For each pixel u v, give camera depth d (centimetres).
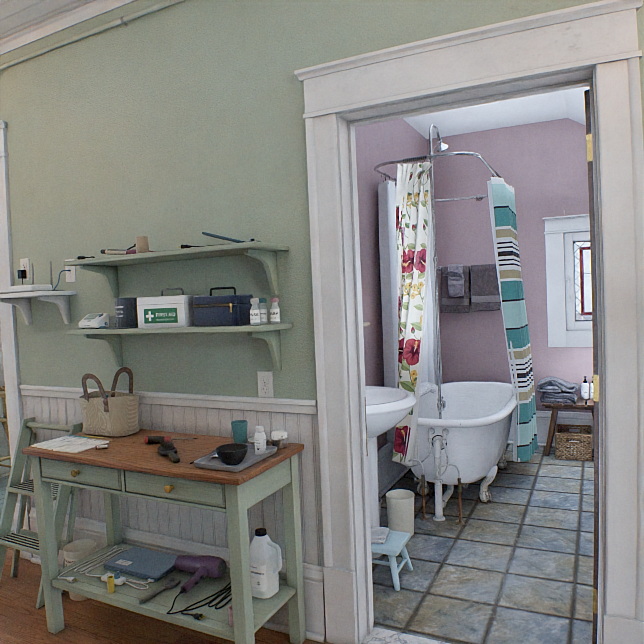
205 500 186.7
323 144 207.3
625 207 164.7
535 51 172.3
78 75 263.7
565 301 472.6
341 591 213.5
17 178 287.4
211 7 227.7
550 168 469.4
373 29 197.6
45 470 222.6
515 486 384.4
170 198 242.5
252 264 225.8
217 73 228.1
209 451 211.1
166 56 239.4
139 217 251.0
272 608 200.9
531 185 477.0
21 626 233.1
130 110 250.1
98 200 261.8
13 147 287.7
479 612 232.9
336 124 205.4
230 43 224.5
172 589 216.9
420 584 259.2
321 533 219.0
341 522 213.1
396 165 433.0
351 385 211.1
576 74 171.3
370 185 381.4
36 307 285.9
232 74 224.9
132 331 224.6
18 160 286.3
